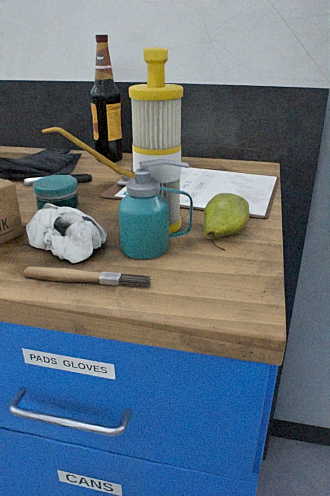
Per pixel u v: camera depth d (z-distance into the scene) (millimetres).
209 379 500
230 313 476
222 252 602
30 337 538
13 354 562
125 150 1084
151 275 548
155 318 469
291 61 902
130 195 564
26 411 554
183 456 579
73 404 581
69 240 566
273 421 1560
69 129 1092
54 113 1081
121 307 487
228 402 511
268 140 990
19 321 515
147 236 565
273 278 541
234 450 549
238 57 922
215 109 985
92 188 836
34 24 989
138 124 584
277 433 1584
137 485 638
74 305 490
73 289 520
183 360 496
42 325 509
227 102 972
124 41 961
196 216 714
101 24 955
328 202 1136
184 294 510
